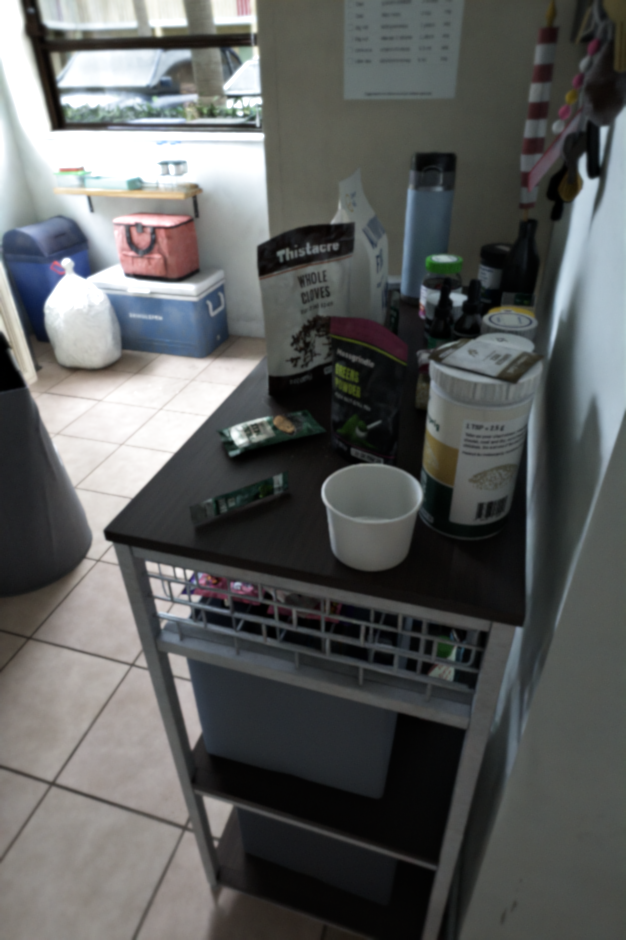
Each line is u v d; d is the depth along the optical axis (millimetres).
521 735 571
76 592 1662
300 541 561
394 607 527
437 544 554
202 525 583
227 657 648
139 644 1507
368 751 752
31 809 1173
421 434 722
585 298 603
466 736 604
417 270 1066
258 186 2811
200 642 665
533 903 736
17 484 1492
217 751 861
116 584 1686
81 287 2740
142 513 601
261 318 3187
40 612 1603
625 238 449
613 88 335
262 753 827
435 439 521
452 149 1158
